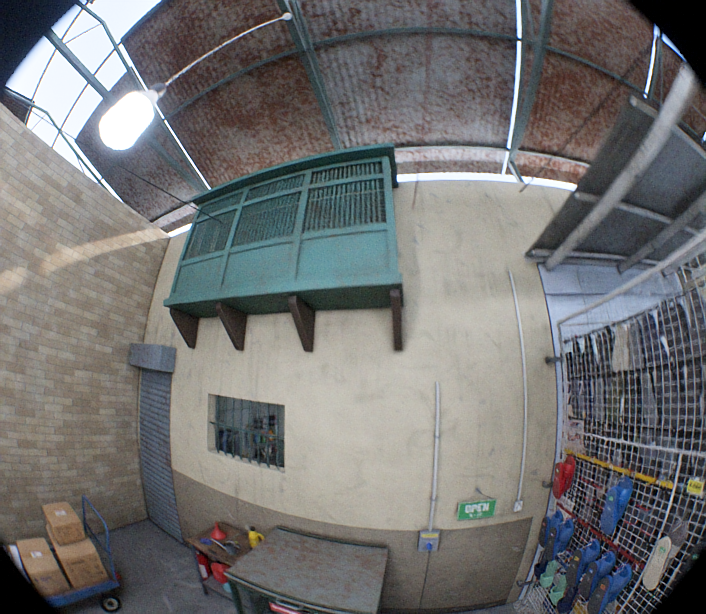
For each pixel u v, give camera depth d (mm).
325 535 1413
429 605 995
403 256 1914
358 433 1616
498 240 1771
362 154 1747
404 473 1464
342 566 1026
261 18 872
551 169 1988
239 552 1179
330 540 1328
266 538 1256
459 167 2340
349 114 1915
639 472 432
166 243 2776
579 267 1535
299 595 713
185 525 1618
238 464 1722
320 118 1955
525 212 1779
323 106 1611
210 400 1991
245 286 1670
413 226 1973
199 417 1927
